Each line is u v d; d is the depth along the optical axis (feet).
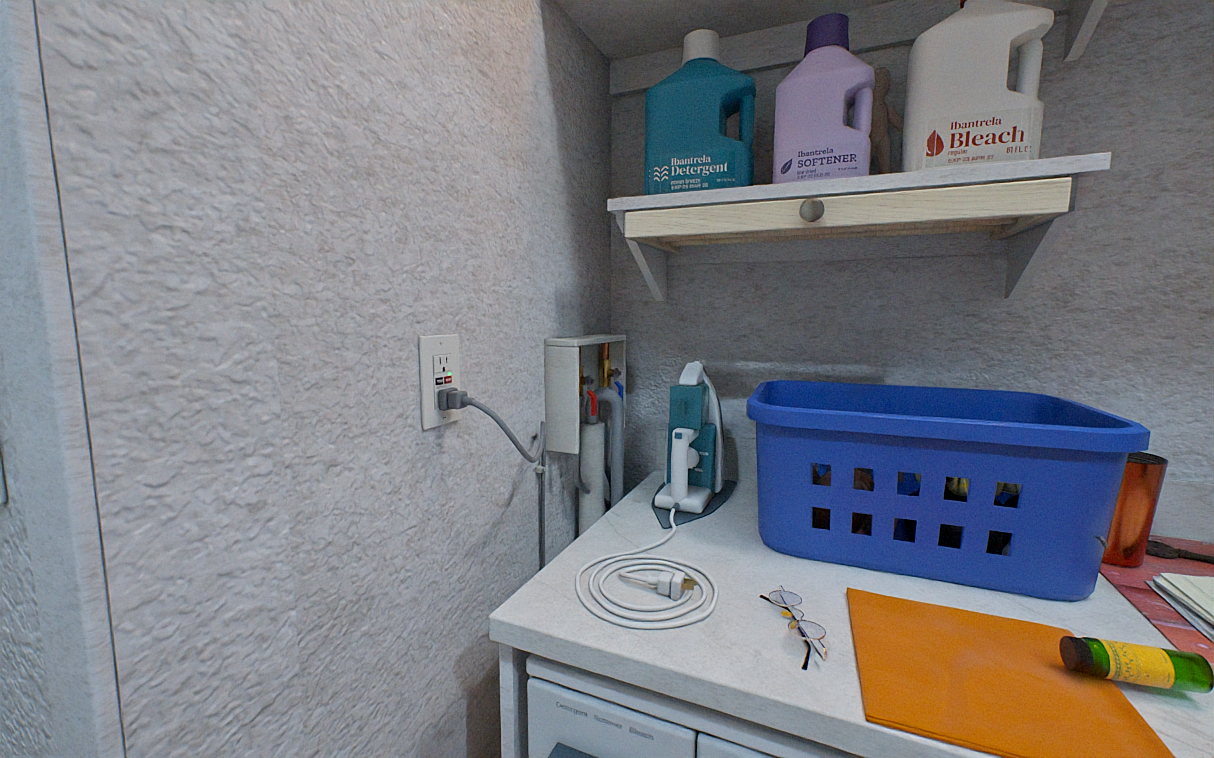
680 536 2.683
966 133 2.344
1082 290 2.755
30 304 1.010
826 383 3.148
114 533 1.102
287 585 1.462
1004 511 2.081
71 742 1.156
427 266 2.128
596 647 1.802
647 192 3.007
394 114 1.929
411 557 2.130
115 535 1.104
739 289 3.483
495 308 2.569
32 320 1.014
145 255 1.125
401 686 2.116
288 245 1.584
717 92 2.784
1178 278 2.602
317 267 1.677
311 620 1.724
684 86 2.838
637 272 3.763
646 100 2.960
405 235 2.010
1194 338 2.602
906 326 3.105
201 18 1.201
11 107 0.954
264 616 1.407
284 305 1.583
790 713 1.544
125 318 1.099
